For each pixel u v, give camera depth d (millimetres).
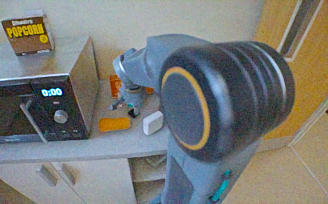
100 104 778
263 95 102
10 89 400
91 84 712
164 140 647
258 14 842
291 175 1457
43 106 462
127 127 655
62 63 487
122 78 391
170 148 214
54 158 542
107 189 843
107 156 583
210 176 143
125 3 708
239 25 874
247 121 97
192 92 109
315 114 1378
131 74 315
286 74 117
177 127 141
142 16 764
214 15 816
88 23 732
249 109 96
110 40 813
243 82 96
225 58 101
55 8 651
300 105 1224
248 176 1453
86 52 636
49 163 600
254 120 103
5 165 564
